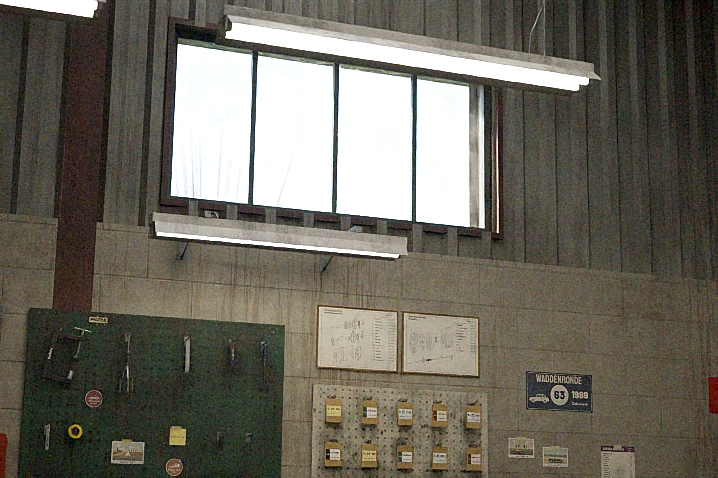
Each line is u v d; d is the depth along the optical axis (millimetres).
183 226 5693
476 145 7169
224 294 6202
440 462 6389
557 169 7069
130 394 5924
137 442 5894
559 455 6702
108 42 6252
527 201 6960
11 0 4373
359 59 4896
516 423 6646
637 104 7317
